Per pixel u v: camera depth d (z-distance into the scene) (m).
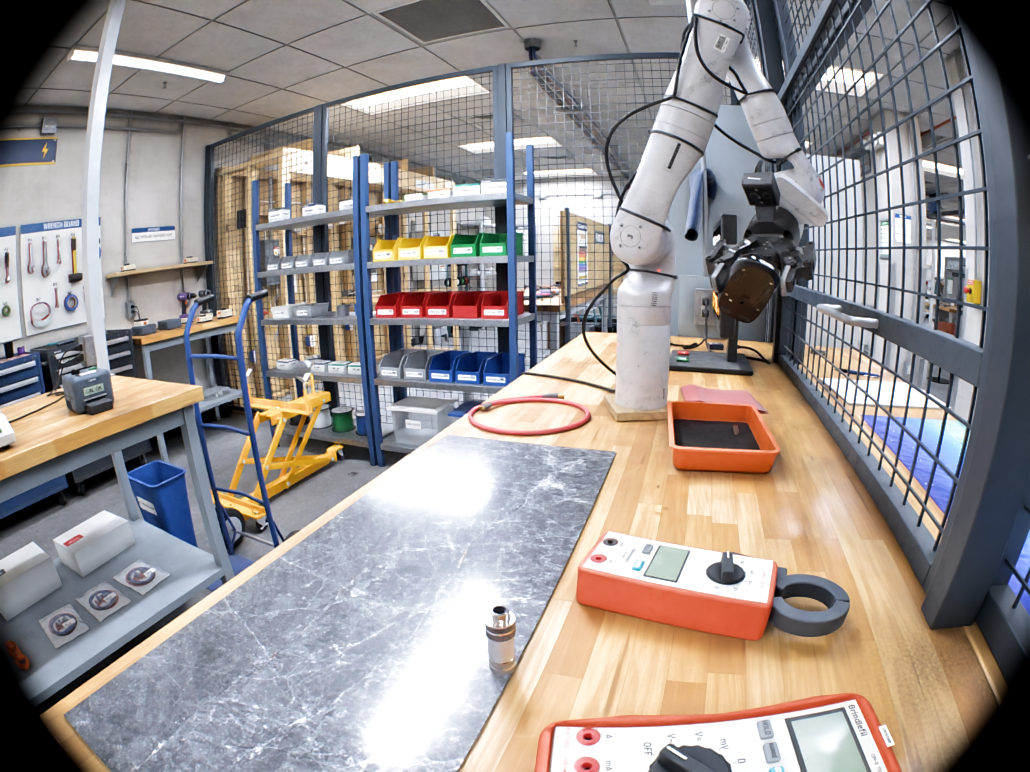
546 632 0.357
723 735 0.202
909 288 3.225
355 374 3.038
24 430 0.909
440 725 0.263
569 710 0.278
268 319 3.127
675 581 0.354
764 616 0.314
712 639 0.331
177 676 0.266
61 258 2.352
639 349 0.826
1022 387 0.220
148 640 0.297
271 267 3.054
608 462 0.669
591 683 0.301
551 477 0.629
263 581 0.400
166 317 3.376
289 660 0.308
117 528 1.435
